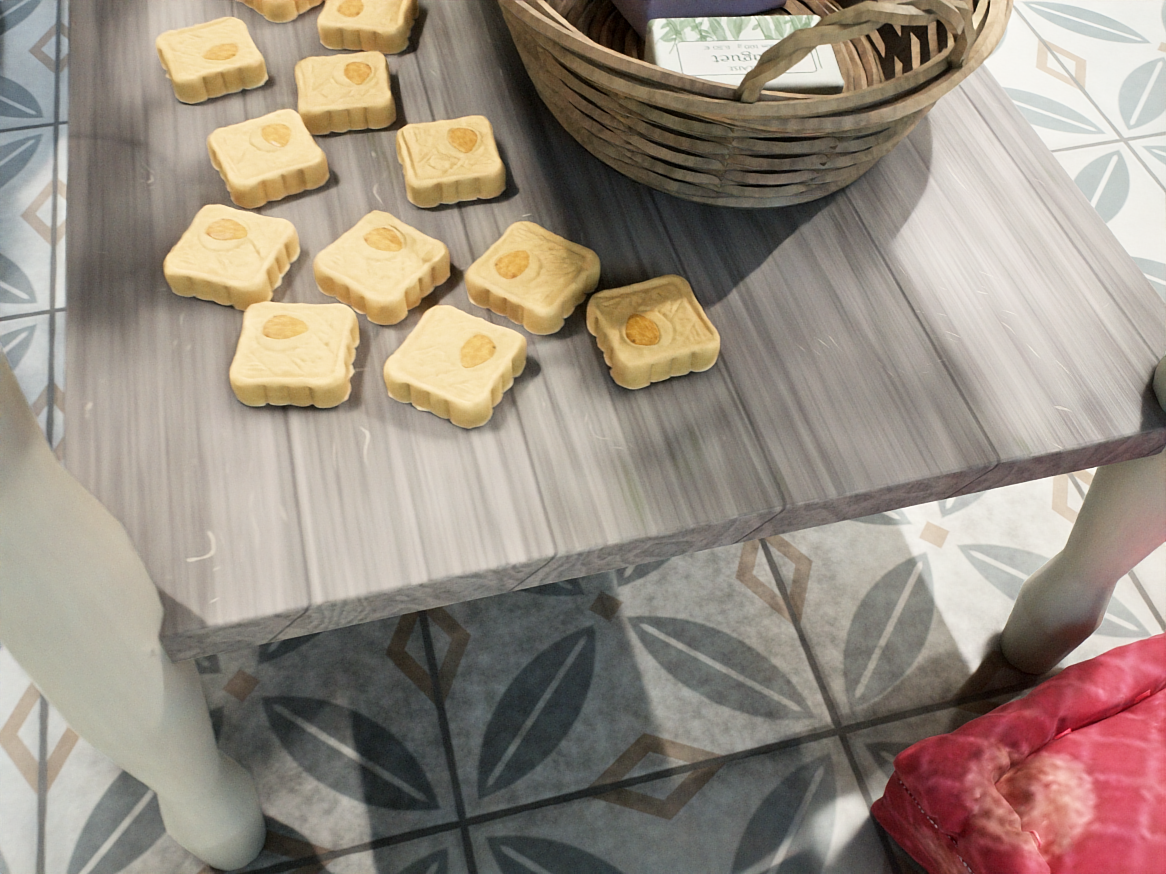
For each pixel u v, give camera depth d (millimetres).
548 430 441
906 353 468
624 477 428
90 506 340
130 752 416
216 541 408
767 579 657
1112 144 896
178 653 395
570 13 595
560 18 464
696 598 648
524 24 473
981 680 622
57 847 558
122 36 584
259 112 550
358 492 422
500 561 406
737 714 607
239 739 593
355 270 471
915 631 639
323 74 548
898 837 555
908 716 609
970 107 566
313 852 560
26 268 789
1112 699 528
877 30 580
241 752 589
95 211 507
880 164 538
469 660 622
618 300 464
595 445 437
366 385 452
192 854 558
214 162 523
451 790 579
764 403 451
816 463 434
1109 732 527
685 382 457
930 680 622
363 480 425
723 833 570
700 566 661
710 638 634
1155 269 815
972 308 484
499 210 514
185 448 432
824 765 592
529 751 593
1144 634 641
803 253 502
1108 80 946
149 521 412
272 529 411
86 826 564
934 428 446
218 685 610
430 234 503
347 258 475
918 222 515
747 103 430
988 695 617
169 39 562
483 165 511
